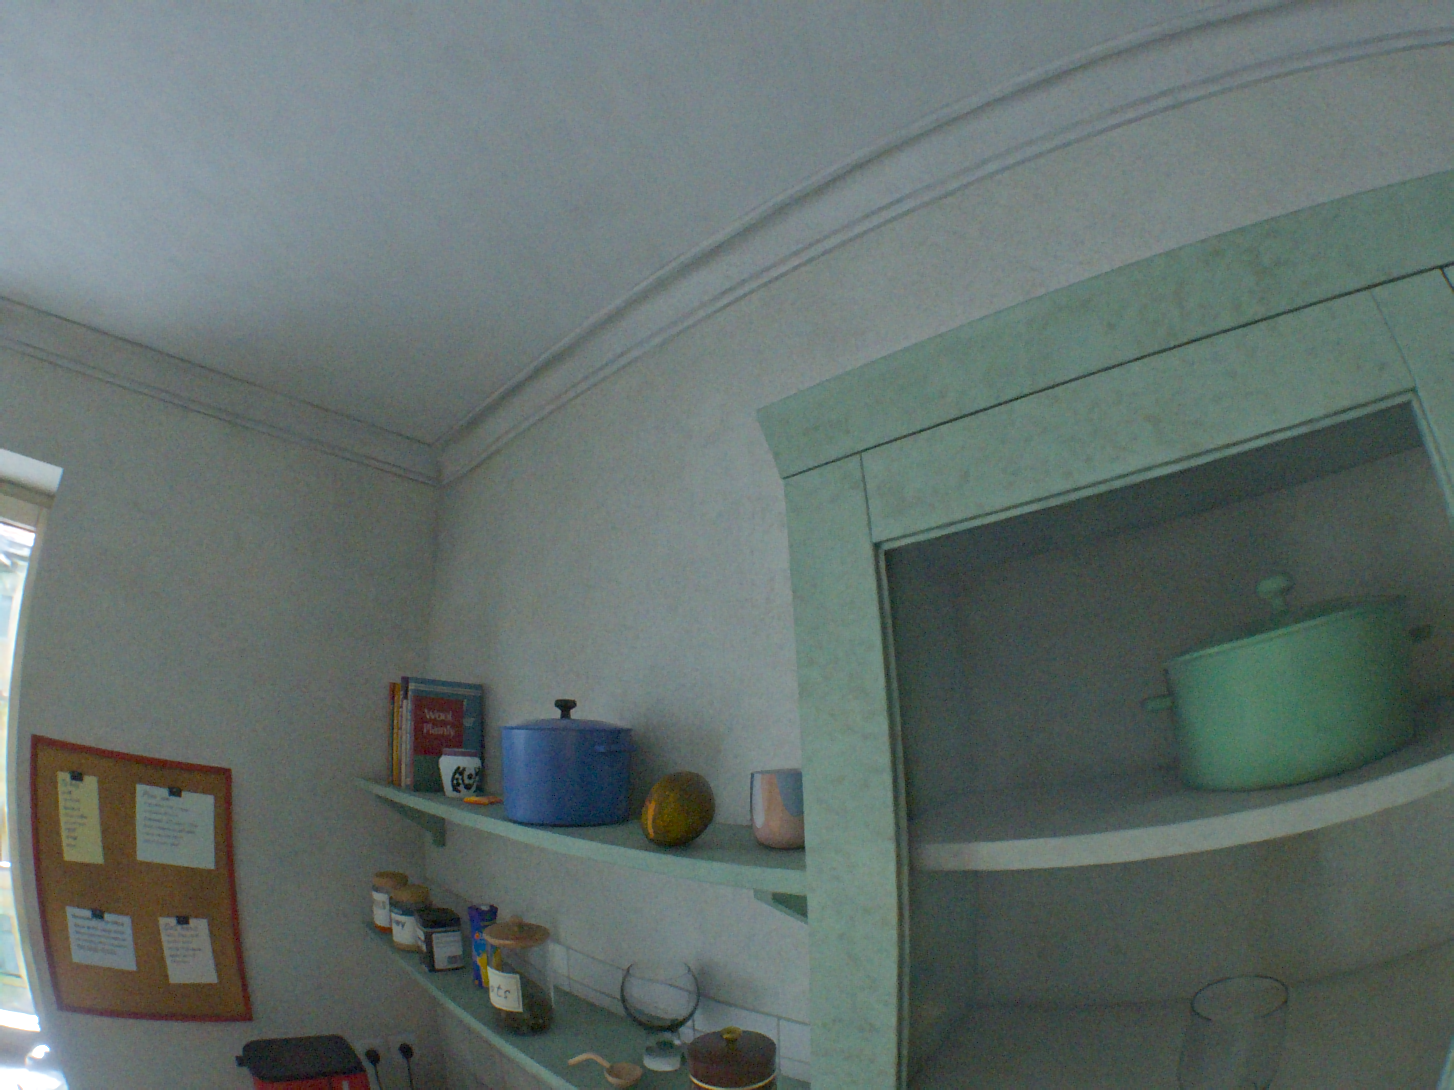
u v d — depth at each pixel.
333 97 0.550
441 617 1.442
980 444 0.328
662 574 0.931
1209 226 0.479
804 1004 0.599
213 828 0.894
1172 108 0.508
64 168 0.432
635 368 1.110
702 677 0.832
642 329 1.083
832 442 0.392
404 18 0.472
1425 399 0.151
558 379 1.239
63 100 0.329
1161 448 0.256
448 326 1.067
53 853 0.567
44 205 0.466
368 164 0.674
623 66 0.599
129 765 0.783
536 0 0.490
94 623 0.797
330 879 1.079
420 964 0.871
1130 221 0.549
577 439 1.184
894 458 0.364
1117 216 0.561
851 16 0.531
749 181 0.800
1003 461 0.316
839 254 0.842
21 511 0.785
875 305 0.779
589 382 1.183
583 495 1.122
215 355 1.002
